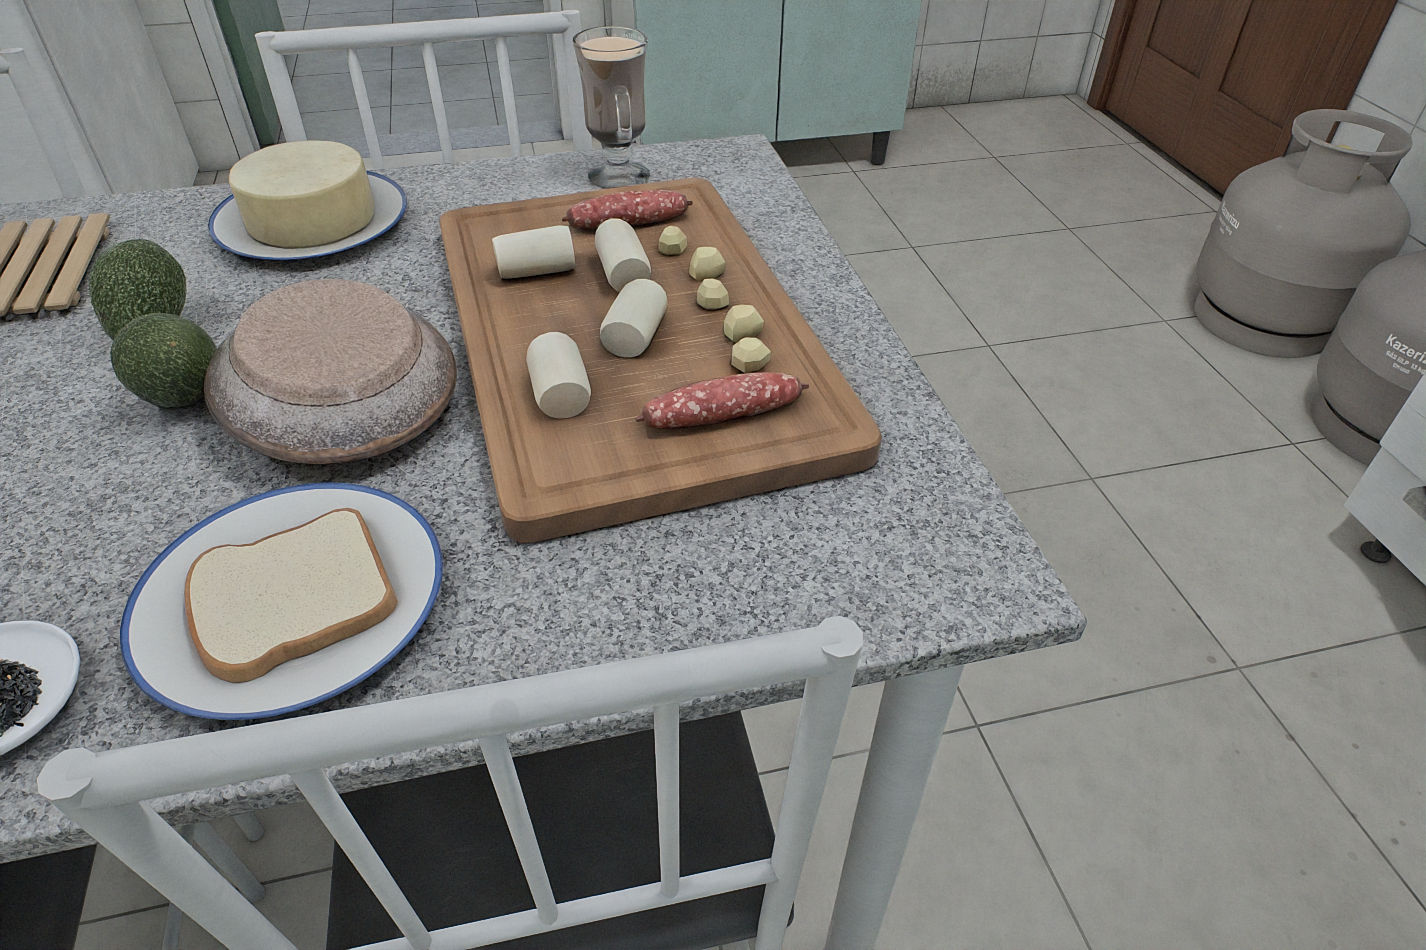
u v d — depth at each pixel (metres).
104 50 2.105
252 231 0.908
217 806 0.507
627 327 0.734
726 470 0.659
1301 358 2.105
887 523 0.658
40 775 0.371
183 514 0.656
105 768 0.373
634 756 0.848
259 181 0.886
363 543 0.612
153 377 0.688
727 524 0.655
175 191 1.005
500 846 0.785
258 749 0.381
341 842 0.458
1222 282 2.073
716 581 0.617
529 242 0.817
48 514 0.655
